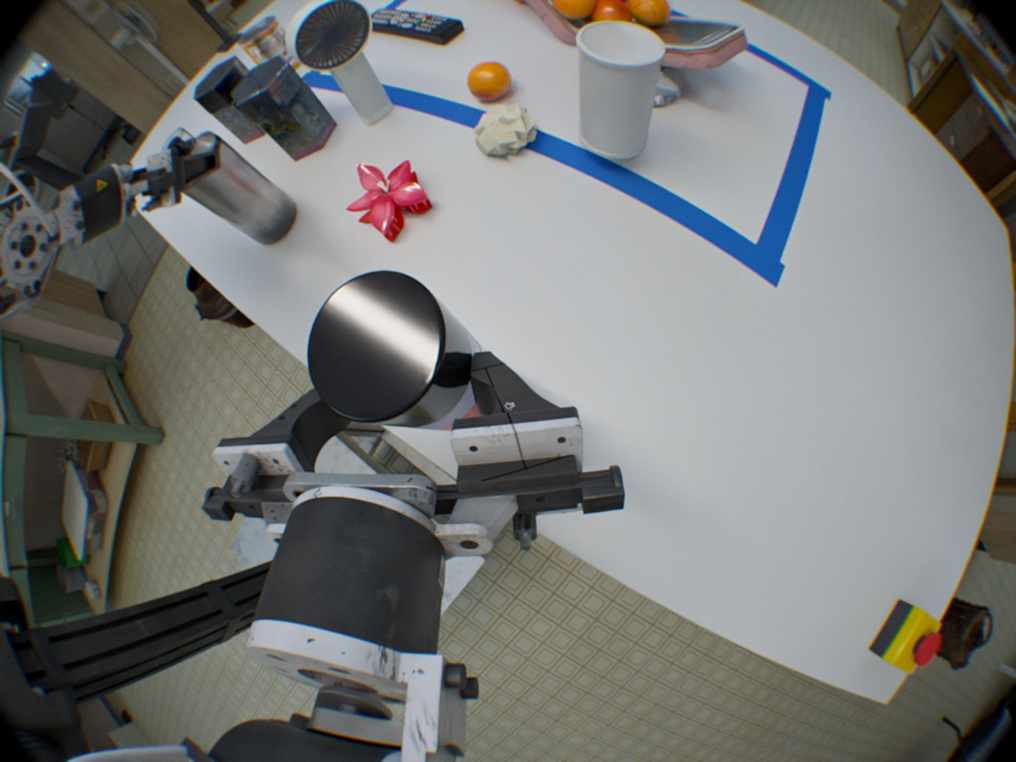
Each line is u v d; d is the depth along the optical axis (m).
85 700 0.119
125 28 0.574
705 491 0.315
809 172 0.331
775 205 0.333
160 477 1.330
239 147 0.449
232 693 1.168
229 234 0.423
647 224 0.349
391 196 0.354
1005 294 0.254
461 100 0.397
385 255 0.381
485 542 0.123
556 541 0.328
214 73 0.324
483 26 0.415
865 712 0.784
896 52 1.072
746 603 0.295
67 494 1.055
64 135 1.501
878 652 0.235
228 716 1.157
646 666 1.003
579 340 0.345
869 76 1.097
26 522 0.931
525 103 0.385
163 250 1.494
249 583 0.440
